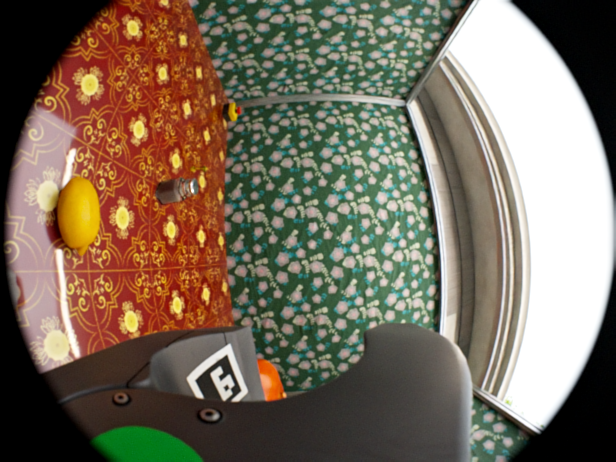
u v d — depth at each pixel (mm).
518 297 721
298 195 895
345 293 860
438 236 878
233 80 742
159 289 366
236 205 881
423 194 920
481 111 864
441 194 1211
